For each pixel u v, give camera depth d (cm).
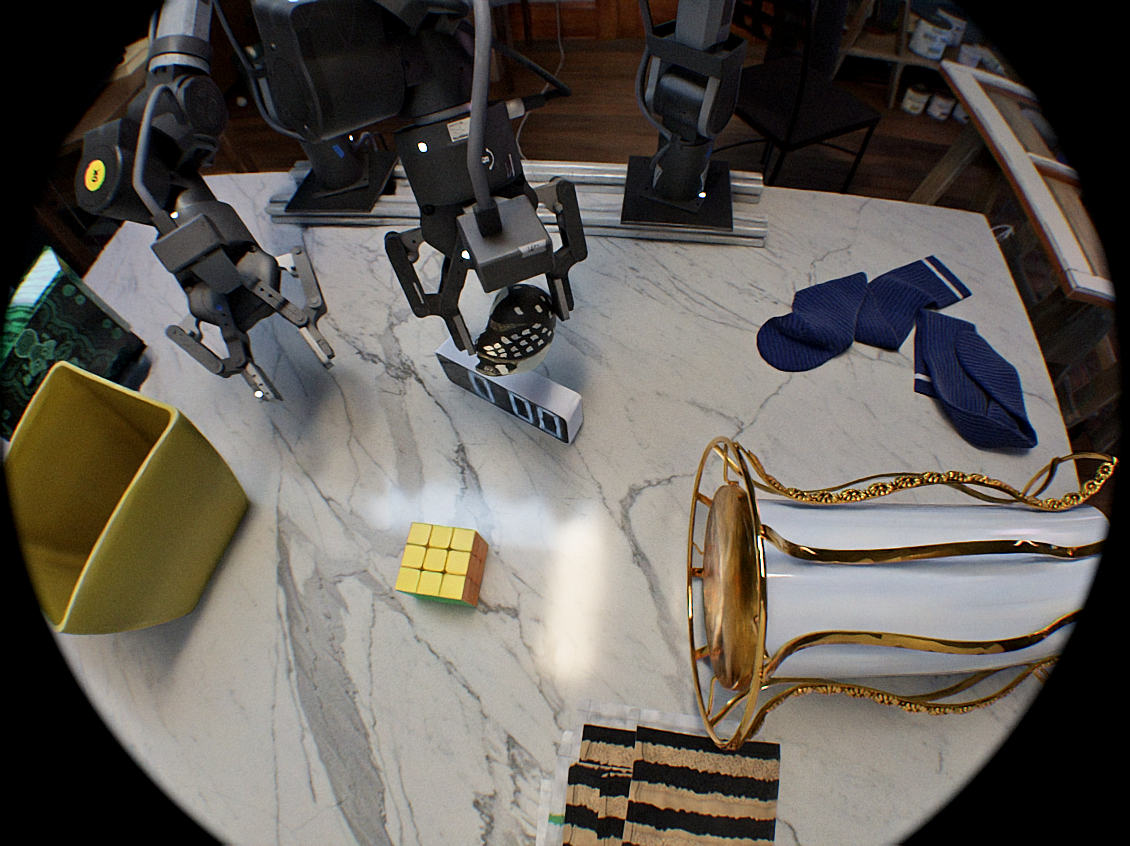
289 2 19.4
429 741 37.0
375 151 71.2
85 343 46.9
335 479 49.0
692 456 47.8
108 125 30.1
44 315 41.2
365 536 45.9
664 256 61.3
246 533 46.6
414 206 64.7
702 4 41.4
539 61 253.0
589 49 257.1
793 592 26.7
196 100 36.3
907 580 26.3
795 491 30.7
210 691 39.2
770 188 66.8
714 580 35.0
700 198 60.3
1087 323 79.5
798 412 49.4
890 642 24.9
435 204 30.1
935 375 48.7
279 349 57.9
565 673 39.1
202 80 36.6
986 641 23.2
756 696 22.7
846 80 231.5
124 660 40.4
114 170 30.5
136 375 57.7
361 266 64.0
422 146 27.5
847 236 61.5
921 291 53.3
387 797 34.9
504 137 29.0
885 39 204.3
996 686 35.1
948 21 180.6
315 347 40.0
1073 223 80.4
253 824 33.5
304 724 37.8
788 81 150.3
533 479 47.7
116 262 69.8
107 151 30.4
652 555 43.4
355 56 22.3
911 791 32.1
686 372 52.7
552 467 48.2
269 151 229.1
